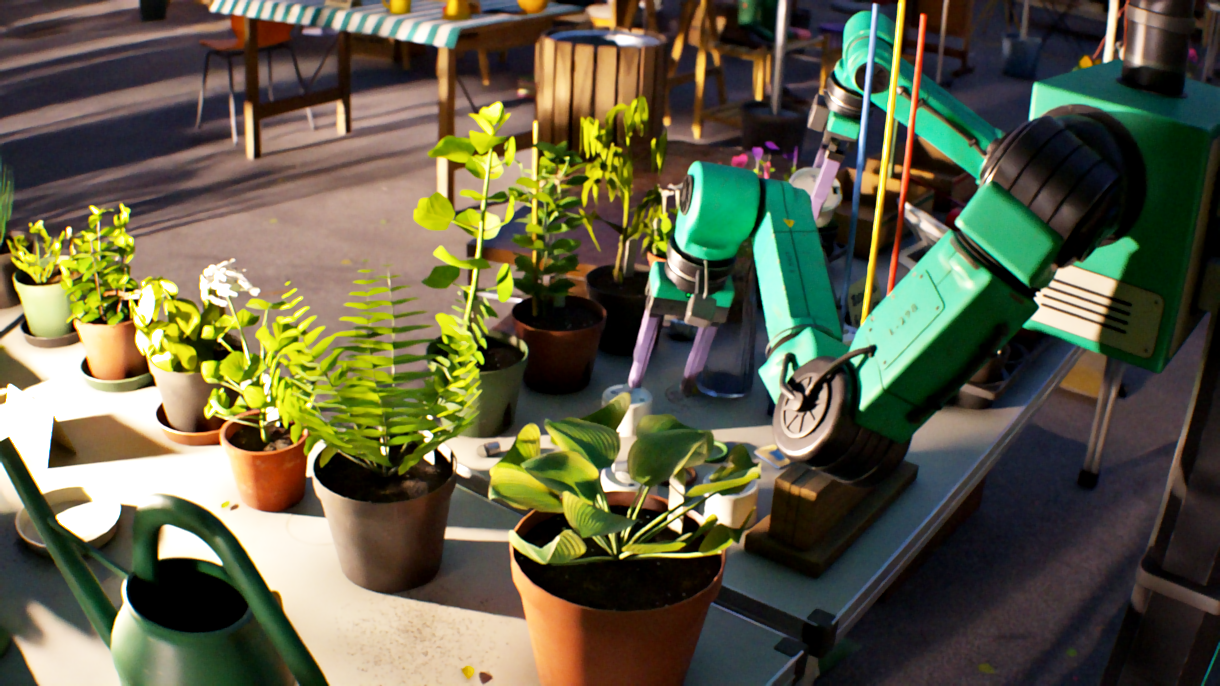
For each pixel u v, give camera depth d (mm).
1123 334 904
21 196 4516
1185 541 952
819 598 1230
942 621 2314
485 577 1236
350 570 1193
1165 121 830
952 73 7654
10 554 1175
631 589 1005
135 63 7042
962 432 1585
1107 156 837
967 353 865
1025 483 2833
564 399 1619
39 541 1204
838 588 1248
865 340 915
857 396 898
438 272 1524
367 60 7081
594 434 1088
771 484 1442
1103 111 861
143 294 1374
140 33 8085
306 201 4530
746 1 5444
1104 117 862
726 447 1505
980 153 1328
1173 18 884
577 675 1012
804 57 7616
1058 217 794
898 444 921
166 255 3944
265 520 1301
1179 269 857
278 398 1253
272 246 4063
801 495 1255
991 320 847
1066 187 791
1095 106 866
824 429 899
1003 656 2206
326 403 1168
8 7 9882
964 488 1482
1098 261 903
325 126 5589
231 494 1344
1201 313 984
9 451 932
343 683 1061
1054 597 2390
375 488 1172
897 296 900
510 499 972
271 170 4898
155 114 5779
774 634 1171
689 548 1065
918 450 1535
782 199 1128
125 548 1220
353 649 1109
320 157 5096
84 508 1277
